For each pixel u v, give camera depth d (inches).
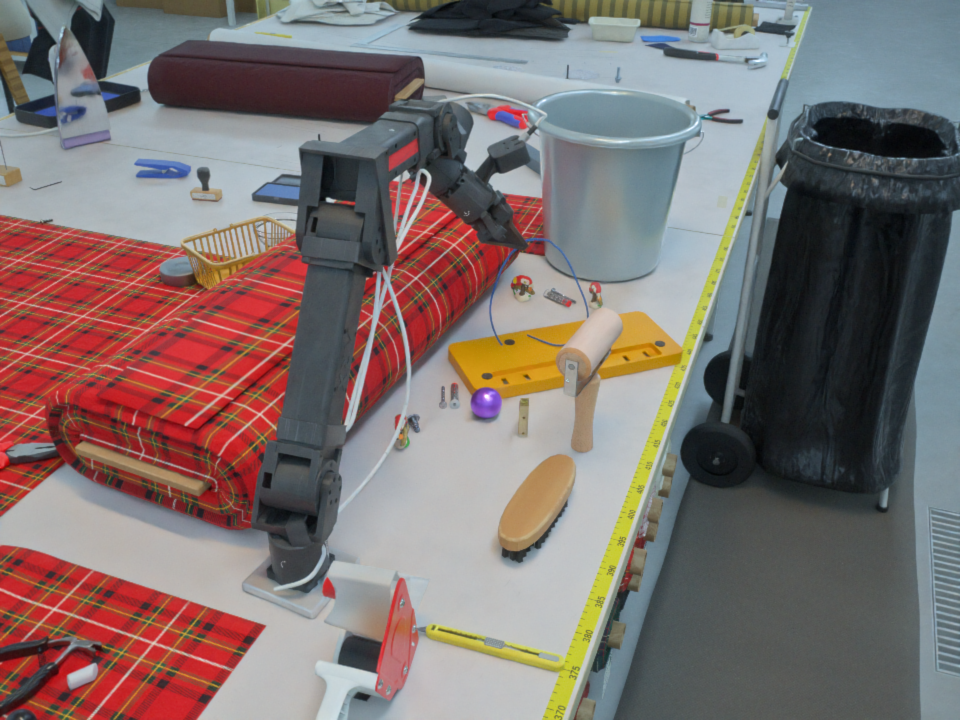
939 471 104.33
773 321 92.26
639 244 62.79
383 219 38.09
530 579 40.49
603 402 52.08
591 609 39.02
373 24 131.81
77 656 36.45
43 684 35.10
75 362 54.85
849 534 95.08
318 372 37.80
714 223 73.40
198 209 74.62
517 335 56.61
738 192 79.06
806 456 95.26
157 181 79.74
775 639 83.26
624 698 77.74
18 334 57.53
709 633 83.82
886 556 92.37
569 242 63.31
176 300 61.49
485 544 42.32
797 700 77.64
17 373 53.76
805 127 86.52
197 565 40.93
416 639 36.38
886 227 83.69
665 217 63.29
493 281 60.67
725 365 110.97
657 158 59.28
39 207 74.76
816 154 81.73
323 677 32.50
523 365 53.73
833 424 93.62
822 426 93.91
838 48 274.13
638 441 49.05
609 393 52.85
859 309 88.22
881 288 85.94
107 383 43.18
